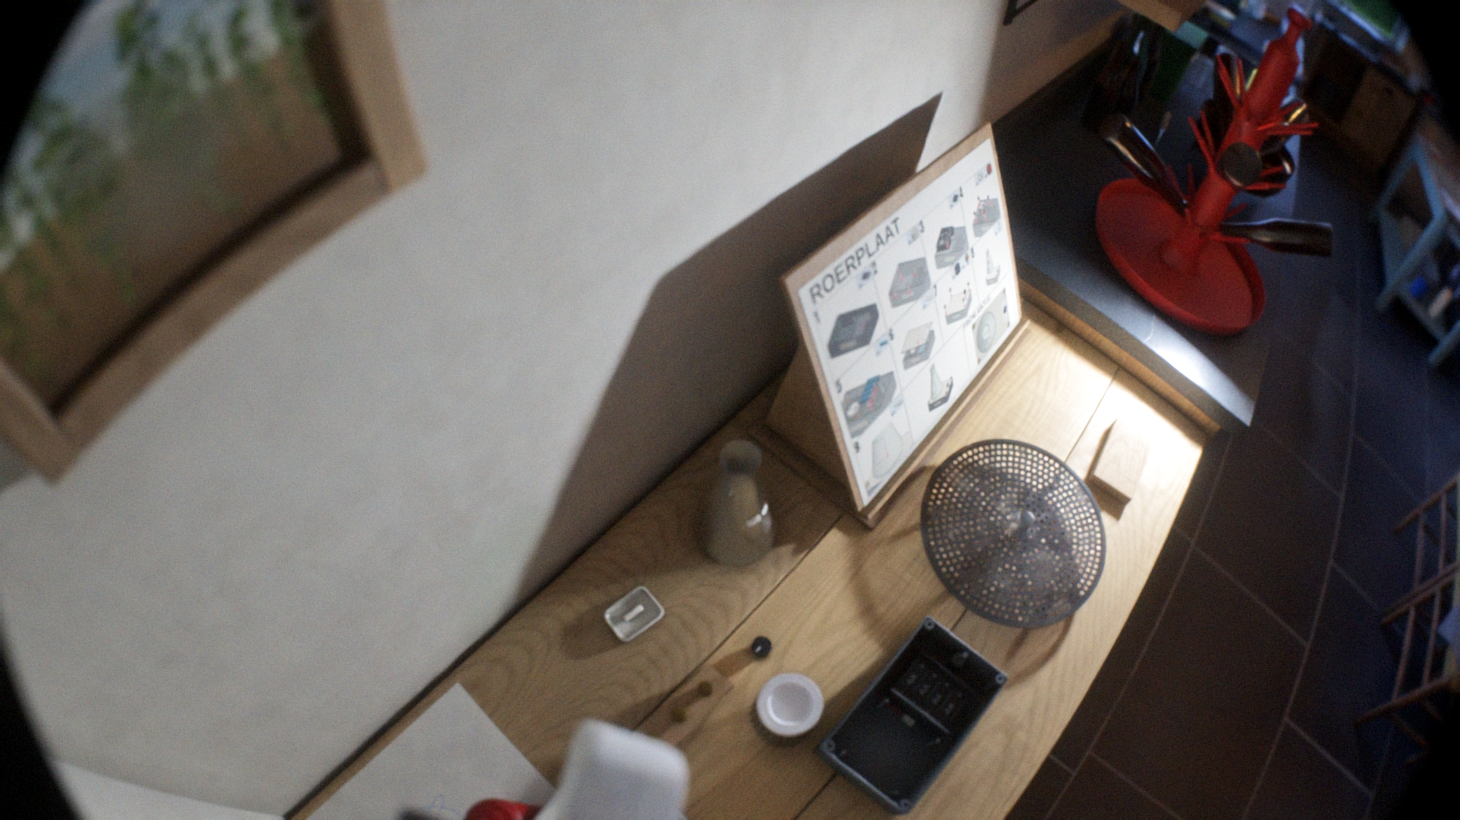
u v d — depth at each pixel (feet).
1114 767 4.532
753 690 2.367
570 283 1.708
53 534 0.772
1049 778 4.526
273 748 1.686
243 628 1.360
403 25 0.915
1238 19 7.109
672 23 1.389
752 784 2.172
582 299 1.786
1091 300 3.206
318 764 1.958
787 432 2.872
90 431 0.739
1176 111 4.627
